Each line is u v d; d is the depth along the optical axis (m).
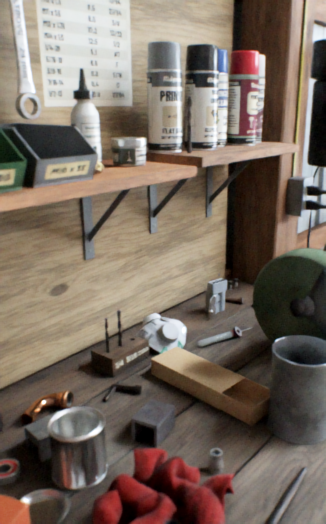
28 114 0.785
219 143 1.088
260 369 0.978
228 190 1.461
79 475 0.665
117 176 0.766
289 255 0.831
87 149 0.721
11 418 0.825
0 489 0.674
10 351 0.900
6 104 0.796
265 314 0.888
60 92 0.870
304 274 0.820
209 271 1.368
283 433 0.772
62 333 0.990
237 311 1.249
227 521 0.623
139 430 0.781
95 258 1.019
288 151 1.159
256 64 1.084
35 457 0.735
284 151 1.143
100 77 0.933
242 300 1.296
